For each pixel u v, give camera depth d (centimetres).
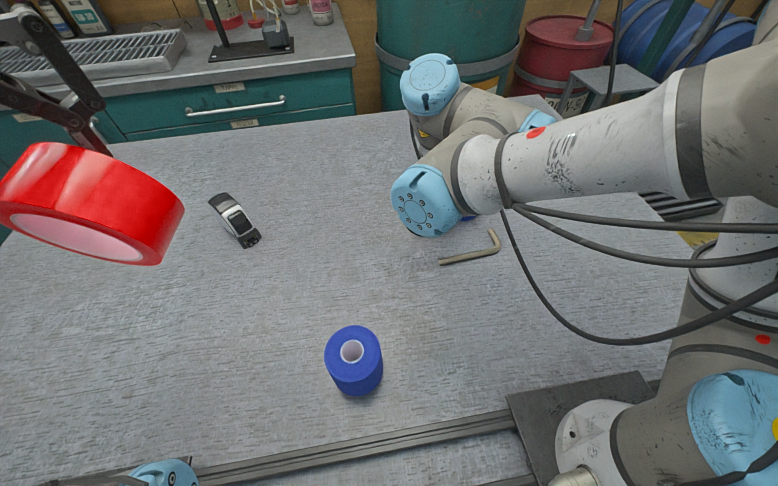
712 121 12.6
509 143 21.1
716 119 12.5
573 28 146.9
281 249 58.9
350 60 104.4
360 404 41.8
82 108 22.2
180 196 69.4
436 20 101.5
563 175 18.3
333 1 142.9
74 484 19.4
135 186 24.2
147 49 102.6
